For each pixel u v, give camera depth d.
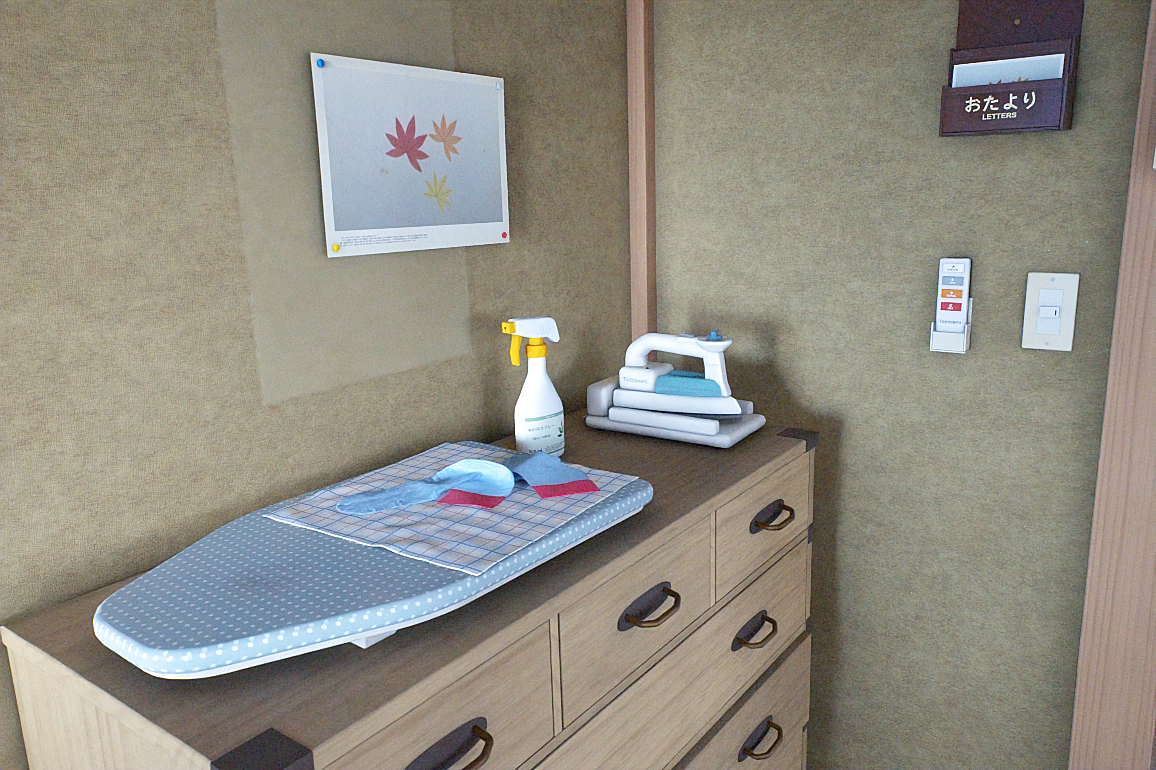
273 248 1.117
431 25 1.286
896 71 1.435
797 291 1.611
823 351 1.604
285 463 1.167
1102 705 1.405
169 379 1.027
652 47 1.684
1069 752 1.452
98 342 0.959
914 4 1.400
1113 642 1.376
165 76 0.986
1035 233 1.361
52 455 0.935
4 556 0.910
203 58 1.018
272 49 1.087
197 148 1.024
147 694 0.766
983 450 1.470
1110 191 1.292
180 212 1.016
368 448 1.278
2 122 0.866
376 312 1.262
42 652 0.844
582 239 1.636
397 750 0.760
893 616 1.625
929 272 1.465
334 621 0.794
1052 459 1.410
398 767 0.764
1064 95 1.246
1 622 0.915
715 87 1.629
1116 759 1.409
